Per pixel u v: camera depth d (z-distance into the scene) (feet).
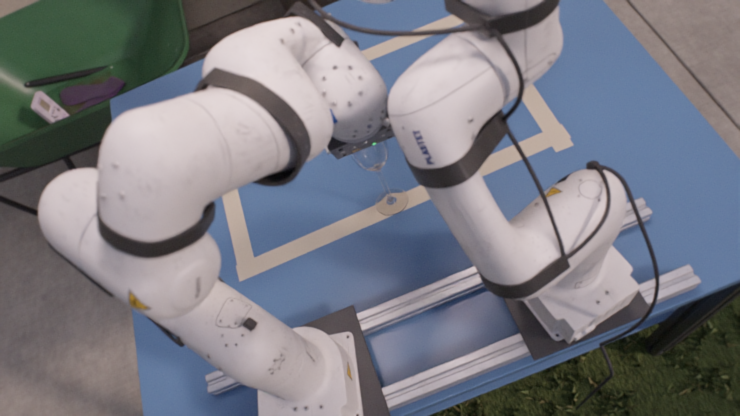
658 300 2.468
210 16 7.149
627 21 6.282
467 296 2.752
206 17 7.143
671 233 2.668
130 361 5.700
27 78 6.241
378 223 3.055
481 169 3.066
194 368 2.901
